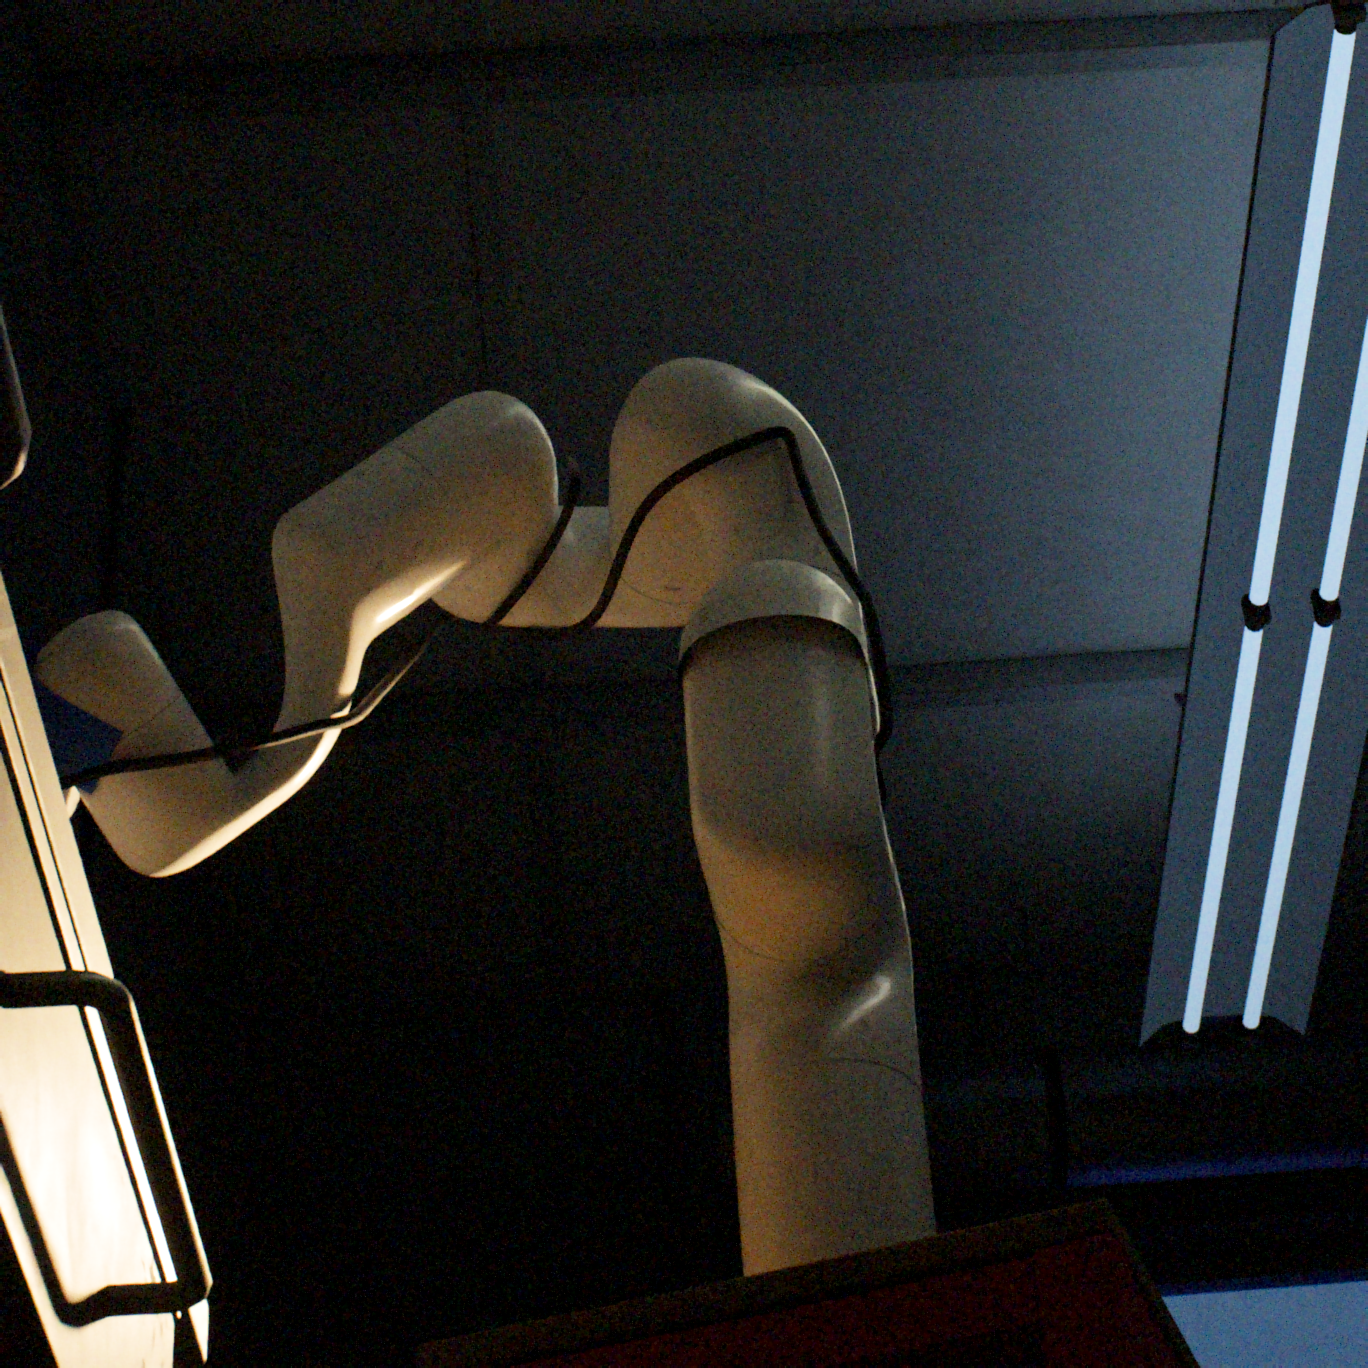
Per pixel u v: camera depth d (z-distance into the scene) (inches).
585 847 248.66
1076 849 253.26
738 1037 68.20
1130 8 193.22
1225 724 210.27
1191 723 207.64
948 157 200.68
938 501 223.16
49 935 47.37
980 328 211.49
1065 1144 242.25
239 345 207.98
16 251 180.15
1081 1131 242.41
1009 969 264.55
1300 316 181.79
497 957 258.38
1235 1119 242.89
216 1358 230.77
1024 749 243.66
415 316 207.21
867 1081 66.35
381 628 76.08
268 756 74.36
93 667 72.17
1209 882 220.48
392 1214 251.14
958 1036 261.10
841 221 203.89
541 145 197.69
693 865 251.26
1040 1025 252.35
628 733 239.00
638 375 212.40
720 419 76.53
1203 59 193.10
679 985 262.91
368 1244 249.49
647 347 210.62
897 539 225.67
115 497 206.35
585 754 240.44
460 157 197.93
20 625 175.32
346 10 189.25
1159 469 222.41
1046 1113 242.60
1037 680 234.56
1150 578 230.55
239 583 224.29
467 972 259.61
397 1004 262.22
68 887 48.68
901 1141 65.87
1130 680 234.62
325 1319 245.45
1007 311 210.55
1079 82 197.08
